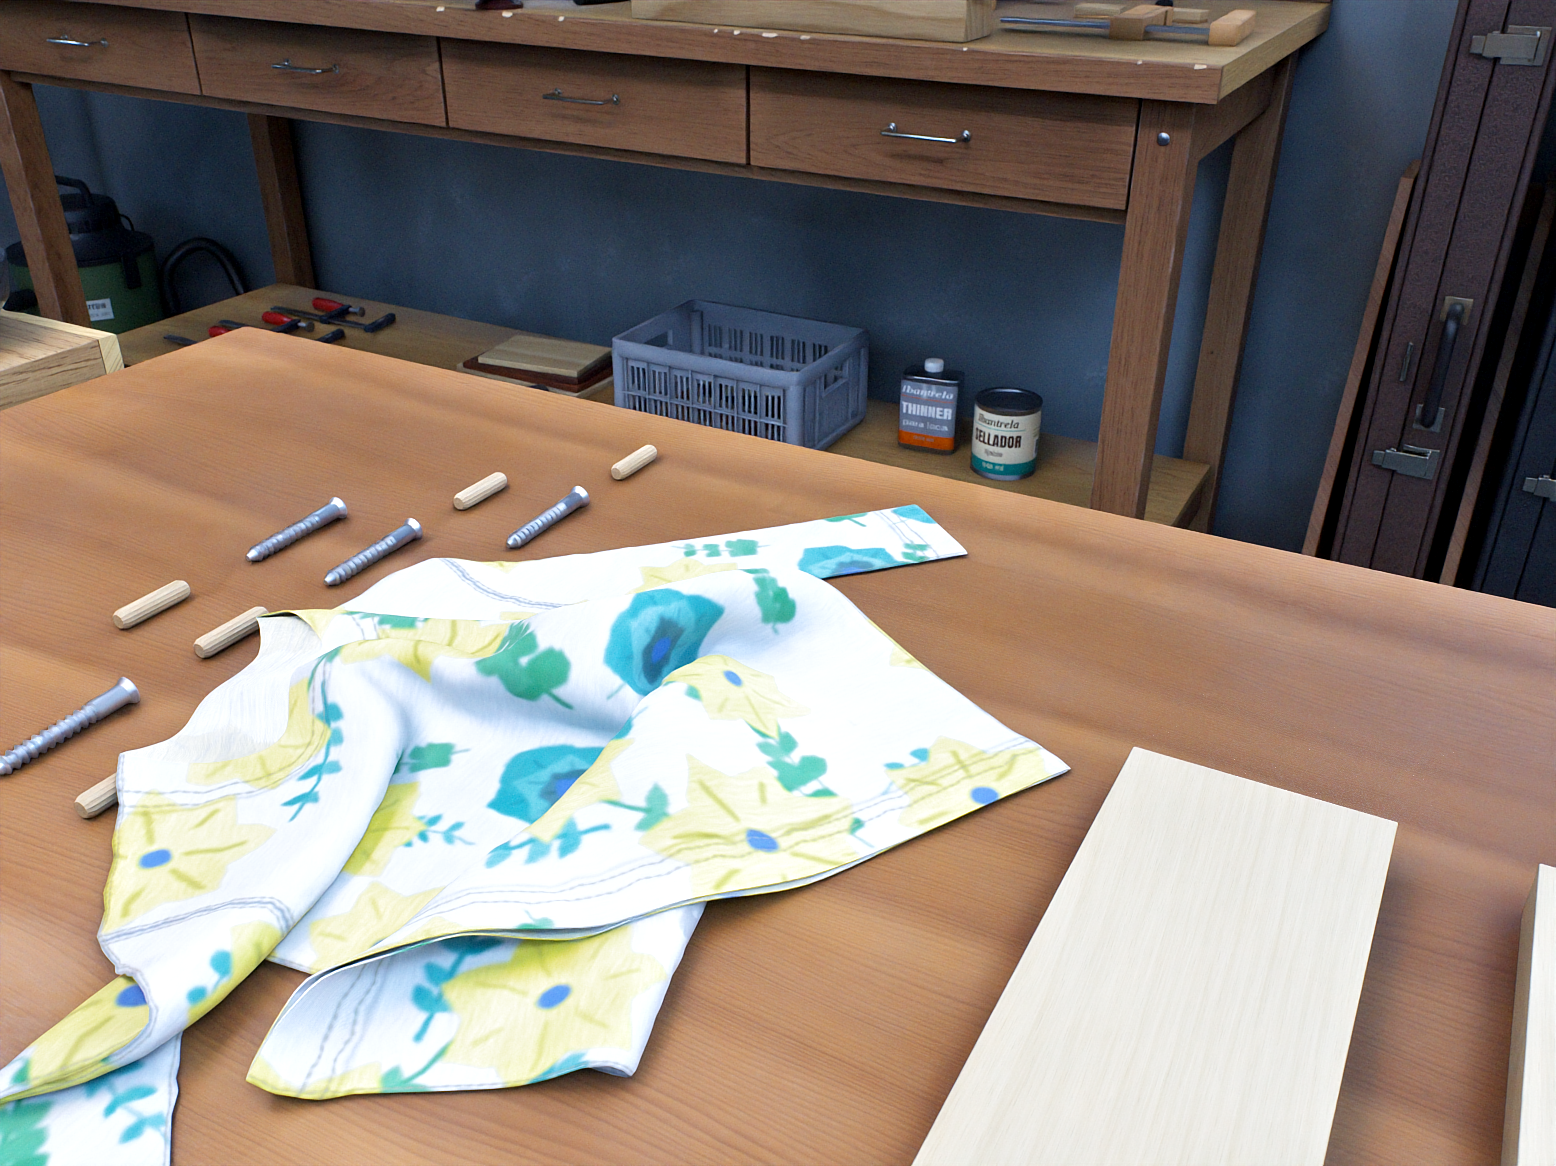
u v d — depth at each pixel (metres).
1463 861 0.398
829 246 2.518
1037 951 0.339
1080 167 1.588
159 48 2.212
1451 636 0.510
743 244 2.604
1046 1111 0.297
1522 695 0.476
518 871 0.373
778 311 2.629
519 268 2.889
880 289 2.505
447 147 2.846
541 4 1.903
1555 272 1.833
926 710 0.460
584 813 0.389
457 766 0.431
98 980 0.354
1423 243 1.656
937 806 0.415
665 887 0.369
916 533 0.577
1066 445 2.330
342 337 2.801
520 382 2.555
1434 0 1.914
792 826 0.403
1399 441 1.766
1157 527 0.589
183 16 2.158
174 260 3.204
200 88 2.210
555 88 1.883
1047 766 0.433
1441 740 0.451
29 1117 0.313
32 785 0.426
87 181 3.364
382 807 0.412
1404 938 0.370
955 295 2.440
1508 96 1.553
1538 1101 0.301
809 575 0.505
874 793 0.420
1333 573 0.553
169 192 3.306
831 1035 0.339
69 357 0.784
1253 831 0.381
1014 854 0.399
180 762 0.428
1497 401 1.818
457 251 2.952
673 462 0.647
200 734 0.445
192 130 3.180
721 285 2.666
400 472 0.635
